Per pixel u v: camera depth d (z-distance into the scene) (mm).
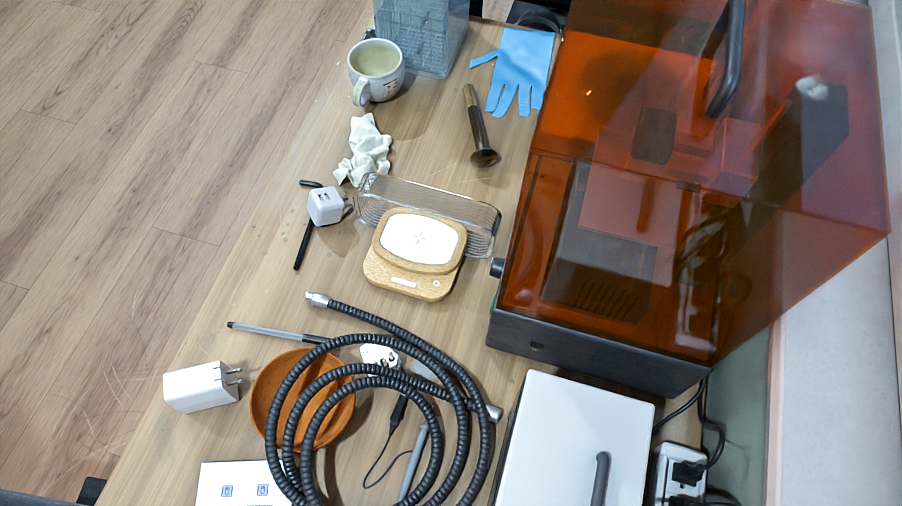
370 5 1047
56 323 1552
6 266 1634
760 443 571
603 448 528
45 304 1579
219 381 649
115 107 1921
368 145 856
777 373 471
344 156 882
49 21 2123
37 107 1921
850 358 471
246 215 1718
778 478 428
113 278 1617
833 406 452
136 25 2112
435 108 929
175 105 1925
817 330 482
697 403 698
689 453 642
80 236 1682
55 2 2174
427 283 764
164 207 1731
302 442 617
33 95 1947
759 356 625
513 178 863
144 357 1507
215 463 652
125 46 2059
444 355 715
